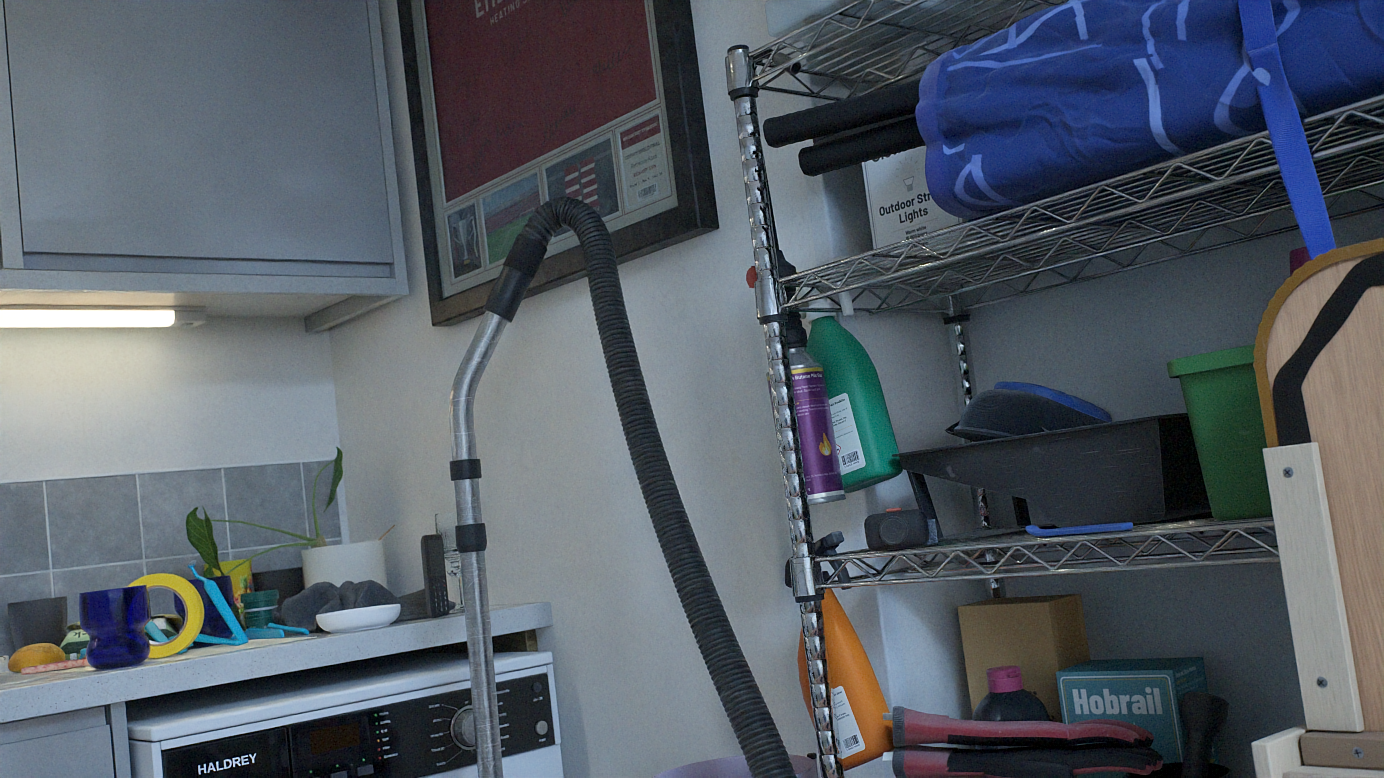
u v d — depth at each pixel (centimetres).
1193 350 157.0
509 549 222.1
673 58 181.8
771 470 175.4
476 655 176.3
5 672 202.9
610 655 202.5
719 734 184.7
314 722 181.3
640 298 194.5
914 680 164.2
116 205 208.4
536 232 181.6
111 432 238.9
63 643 206.4
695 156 180.5
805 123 142.3
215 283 216.8
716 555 184.0
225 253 218.4
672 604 191.3
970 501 176.1
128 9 214.3
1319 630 102.9
